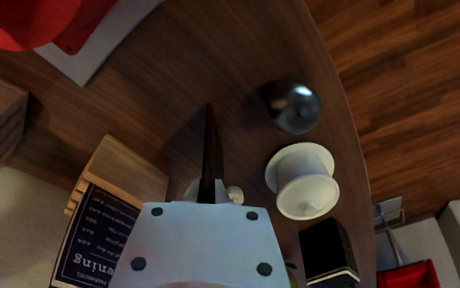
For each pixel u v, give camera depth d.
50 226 0.313
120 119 0.216
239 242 0.083
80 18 0.070
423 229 1.392
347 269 0.347
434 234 1.305
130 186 0.252
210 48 0.141
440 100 0.528
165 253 0.077
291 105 0.153
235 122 0.227
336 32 0.451
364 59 0.519
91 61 0.133
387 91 0.618
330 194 0.246
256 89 0.182
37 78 0.138
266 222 0.094
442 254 1.227
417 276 1.126
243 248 0.081
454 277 1.116
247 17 0.109
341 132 0.216
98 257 0.218
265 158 0.279
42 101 0.167
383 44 0.426
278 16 0.104
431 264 1.015
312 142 0.241
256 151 0.268
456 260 1.180
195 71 0.165
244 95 0.191
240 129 0.236
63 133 0.220
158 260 0.075
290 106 0.154
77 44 0.110
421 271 1.071
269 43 0.131
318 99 0.146
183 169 0.306
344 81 0.649
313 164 0.235
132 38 0.125
